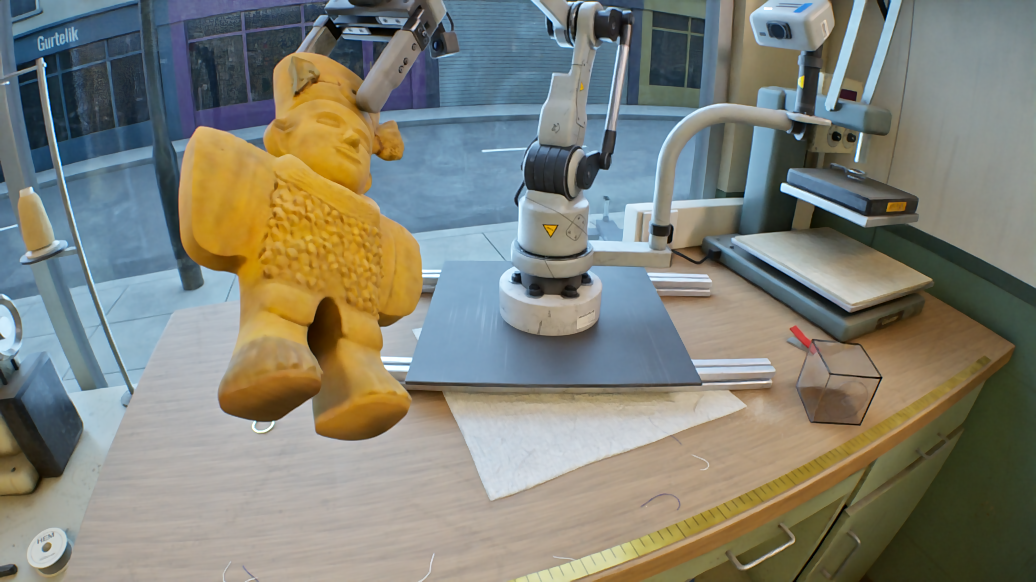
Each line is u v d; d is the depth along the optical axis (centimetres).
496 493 46.2
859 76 94.7
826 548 67.3
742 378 59.2
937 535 85.0
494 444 52.4
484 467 49.3
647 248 69.4
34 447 52.0
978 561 72.7
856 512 63.5
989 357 63.5
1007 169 64.8
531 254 63.5
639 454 50.8
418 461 49.9
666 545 40.2
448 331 66.1
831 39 99.2
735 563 48.4
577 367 59.0
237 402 16.4
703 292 83.0
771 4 50.0
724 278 90.6
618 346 63.0
